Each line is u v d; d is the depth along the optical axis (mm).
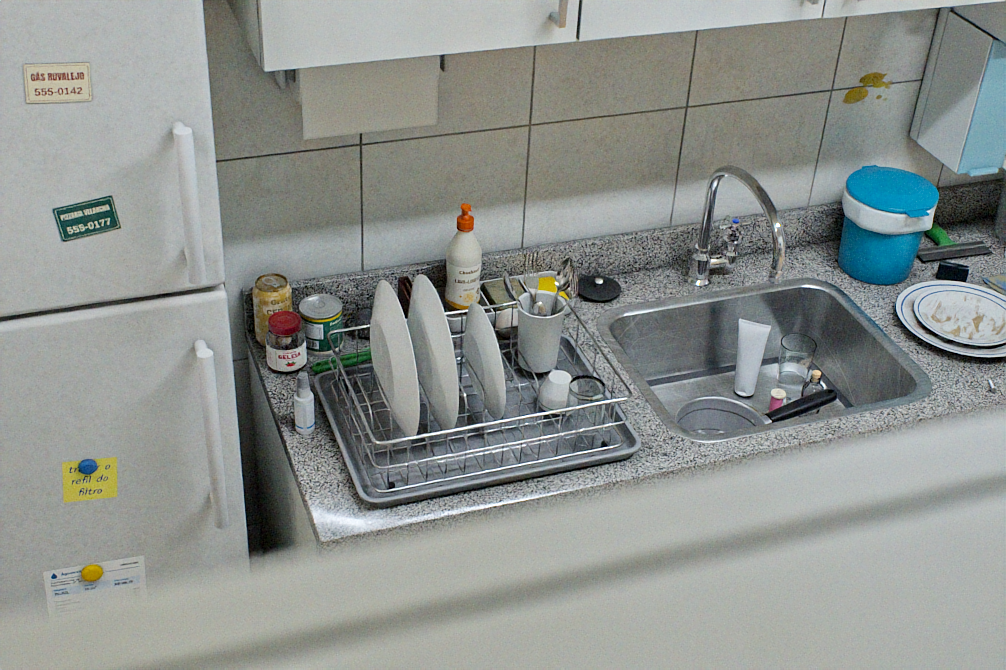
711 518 231
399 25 1817
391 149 2291
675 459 2145
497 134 2346
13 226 1706
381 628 209
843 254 2623
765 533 229
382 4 1792
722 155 2541
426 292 2035
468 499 2043
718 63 2419
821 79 2519
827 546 226
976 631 212
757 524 230
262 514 2607
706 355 2601
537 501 2060
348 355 2298
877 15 2480
